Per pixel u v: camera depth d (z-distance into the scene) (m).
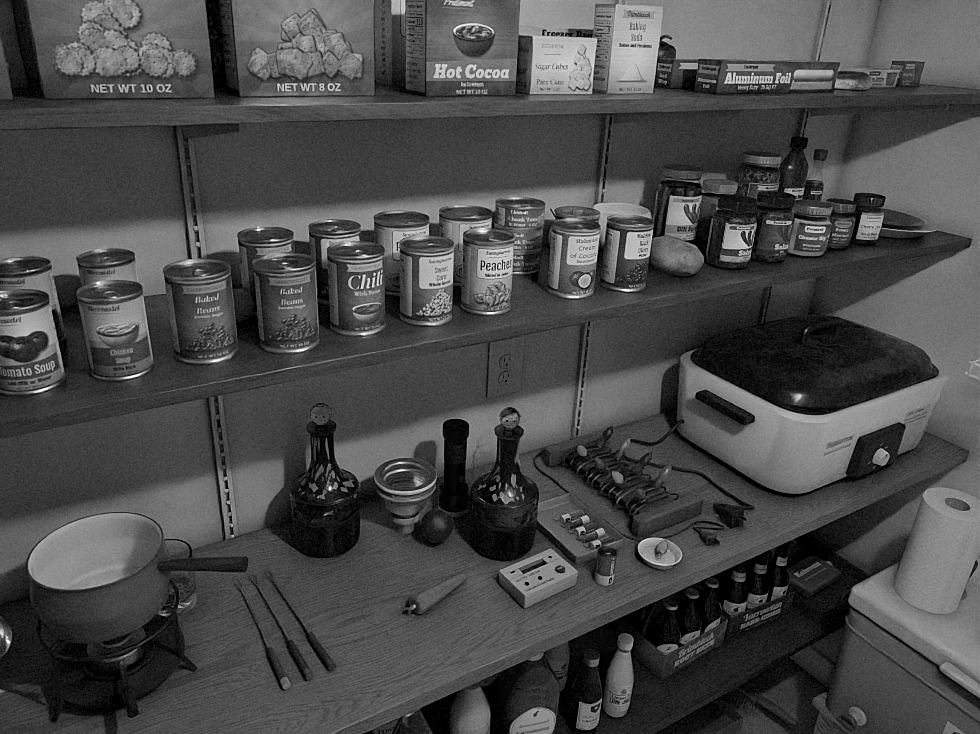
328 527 1.317
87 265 0.960
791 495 1.596
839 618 1.954
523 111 0.977
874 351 1.652
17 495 1.178
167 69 0.811
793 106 1.238
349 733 1.040
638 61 1.124
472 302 1.134
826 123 1.850
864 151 1.888
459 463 1.432
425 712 1.637
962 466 1.825
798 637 1.886
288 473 1.421
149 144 1.090
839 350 1.645
